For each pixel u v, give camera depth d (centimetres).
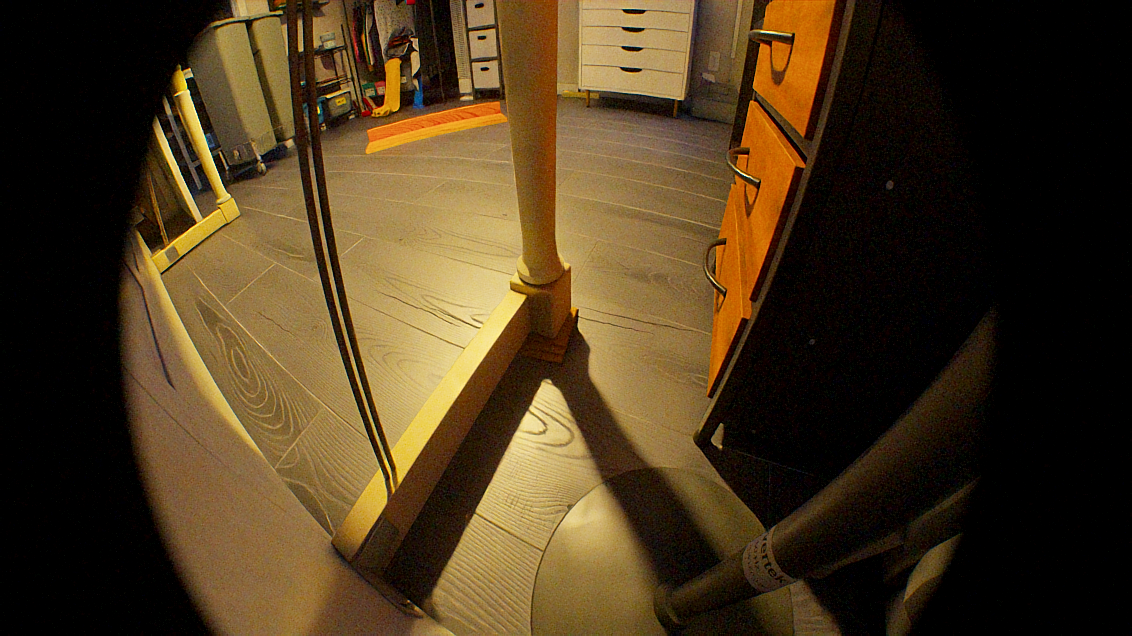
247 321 57.3
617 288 60.7
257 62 131.2
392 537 27.0
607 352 49.9
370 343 52.1
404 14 217.7
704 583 17.0
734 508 31.1
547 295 44.4
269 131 147.4
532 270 44.1
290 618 7.5
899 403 22.4
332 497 33.7
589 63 167.7
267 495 18.6
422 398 44.5
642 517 30.9
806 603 24.3
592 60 166.0
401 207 90.7
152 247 103.8
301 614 8.3
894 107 12.5
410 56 213.2
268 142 150.9
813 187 17.8
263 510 14.9
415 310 57.8
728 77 175.7
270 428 39.6
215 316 59.1
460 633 25.2
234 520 10.0
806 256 20.7
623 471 37.0
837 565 23.1
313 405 43.0
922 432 5.2
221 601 5.0
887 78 11.9
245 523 10.8
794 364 26.2
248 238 88.8
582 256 68.3
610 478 34.9
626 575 26.7
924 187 13.6
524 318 46.6
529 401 44.2
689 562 26.8
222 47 102.6
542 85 29.8
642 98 208.4
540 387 45.8
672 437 39.7
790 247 20.9
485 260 68.2
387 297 60.7
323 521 31.5
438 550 30.7
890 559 20.0
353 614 12.5
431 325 54.9
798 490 33.0
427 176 108.5
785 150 22.0
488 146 130.0
